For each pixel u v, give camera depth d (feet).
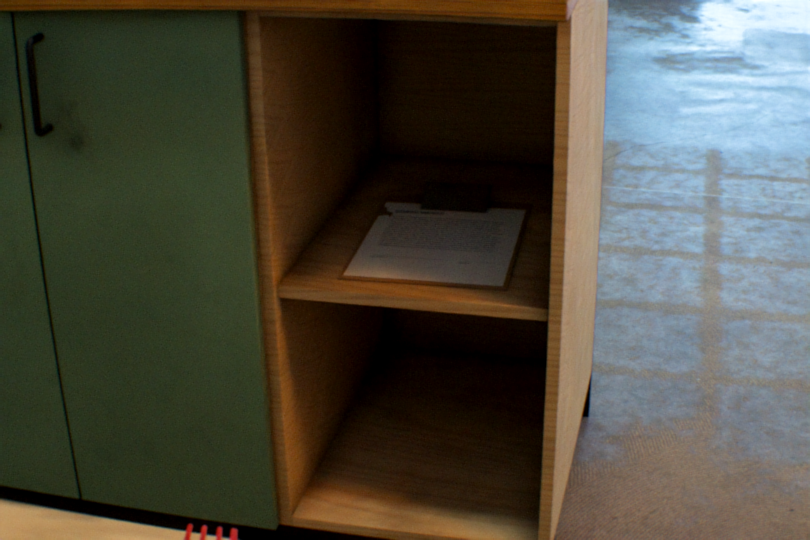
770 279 9.307
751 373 7.982
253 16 4.948
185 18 4.949
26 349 5.858
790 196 10.919
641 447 7.210
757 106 13.473
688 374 7.992
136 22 5.003
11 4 4.981
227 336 5.552
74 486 6.163
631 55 15.466
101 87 5.167
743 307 8.874
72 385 5.883
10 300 5.756
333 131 6.141
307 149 5.753
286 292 5.505
